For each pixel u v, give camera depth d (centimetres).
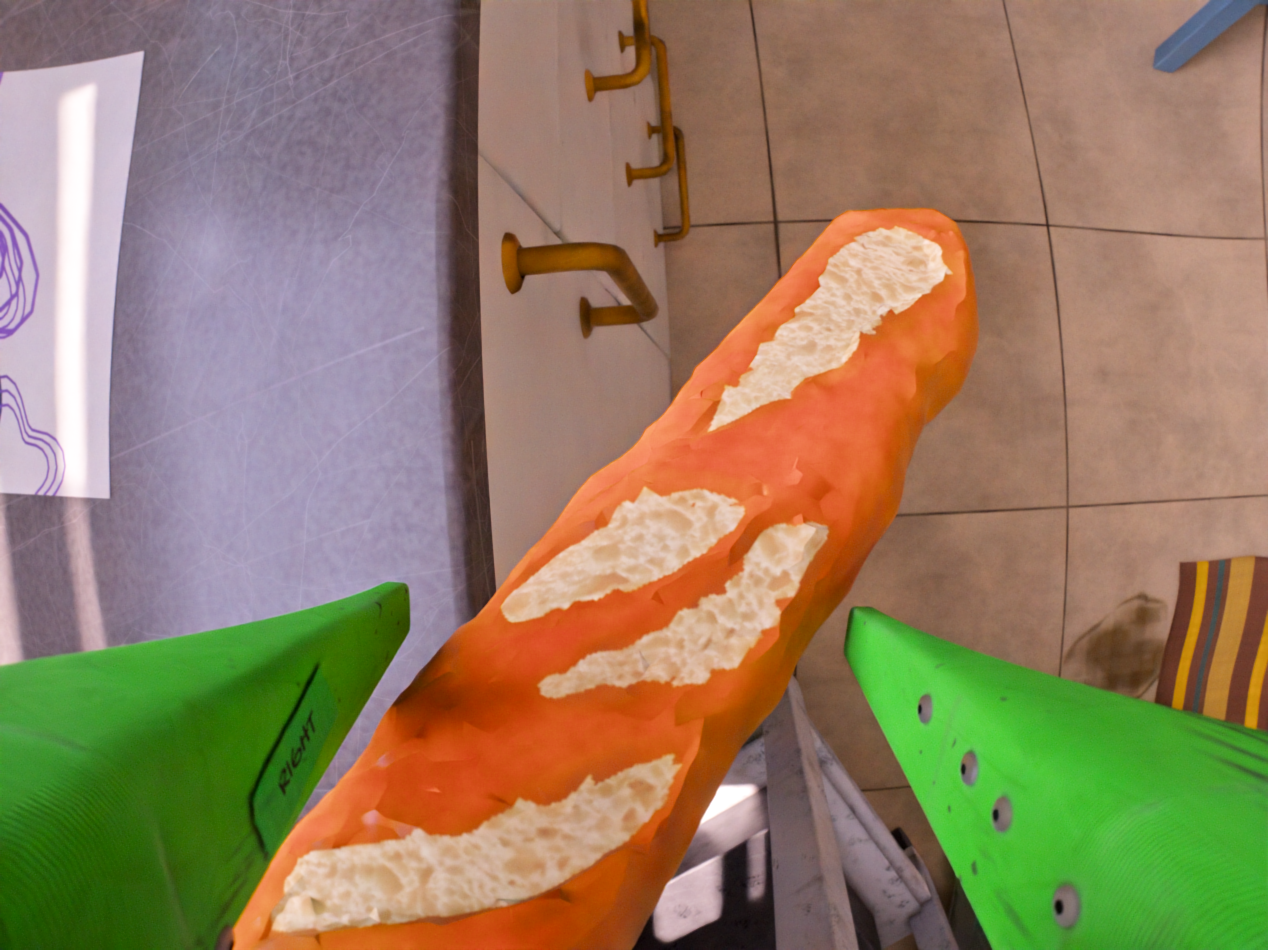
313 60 15.2
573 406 34.2
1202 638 91.6
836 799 79.6
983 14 89.4
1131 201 89.1
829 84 93.9
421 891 7.1
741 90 95.6
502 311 23.7
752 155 96.3
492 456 22.4
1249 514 90.0
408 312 15.3
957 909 92.4
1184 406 90.5
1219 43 84.8
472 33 15.9
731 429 10.2
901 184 94.0
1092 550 94.3
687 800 7.8
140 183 16.1
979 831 5.6
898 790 100.5
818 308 11.7
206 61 15.6
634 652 8.6
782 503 9.5
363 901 6.9
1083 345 92.3
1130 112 87.6
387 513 15.7
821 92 94.2
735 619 8.9
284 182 15.5
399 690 16.0
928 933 74.3
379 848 7.4
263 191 15.6
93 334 16.5
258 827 5.3
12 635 17.9
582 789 7.7
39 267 16.7
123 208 16.2
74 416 16.8
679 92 96.7
